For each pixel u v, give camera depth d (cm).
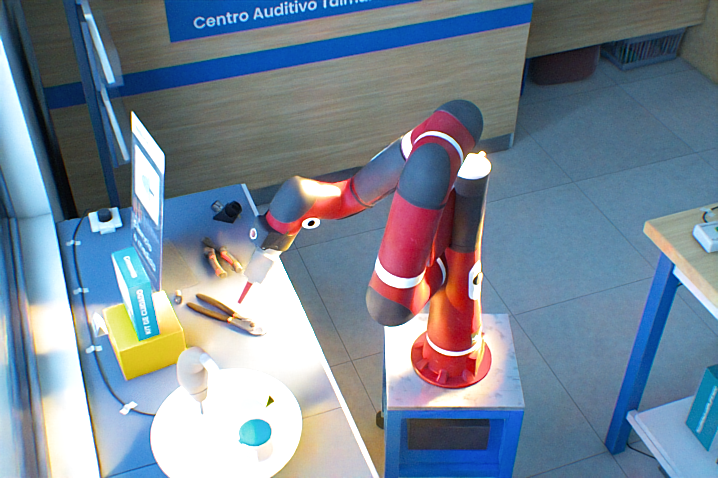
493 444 239.3
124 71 293.9
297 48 311.3
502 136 376.4
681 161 376.3
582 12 392.6
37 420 188.4
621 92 418.1
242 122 322.6
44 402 198.4
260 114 323.2
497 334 235.4
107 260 237.1
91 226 244.5
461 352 218.2
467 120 174.3
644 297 314.1
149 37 289.7
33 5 270.3
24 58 326.8
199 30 293.9
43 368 205.9
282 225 200.1
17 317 210.1
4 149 232.0
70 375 204.3
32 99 307.1
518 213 349.4
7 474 147.7
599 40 406.2
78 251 239.8
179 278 231.9
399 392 220.3
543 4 382.3
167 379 206.1
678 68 435.0
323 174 354.3
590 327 302.9
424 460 235.3
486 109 360.6
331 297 313.1
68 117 297.0
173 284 230.2
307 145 339.5
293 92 322.4
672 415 246.9
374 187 196.5
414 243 178.1
